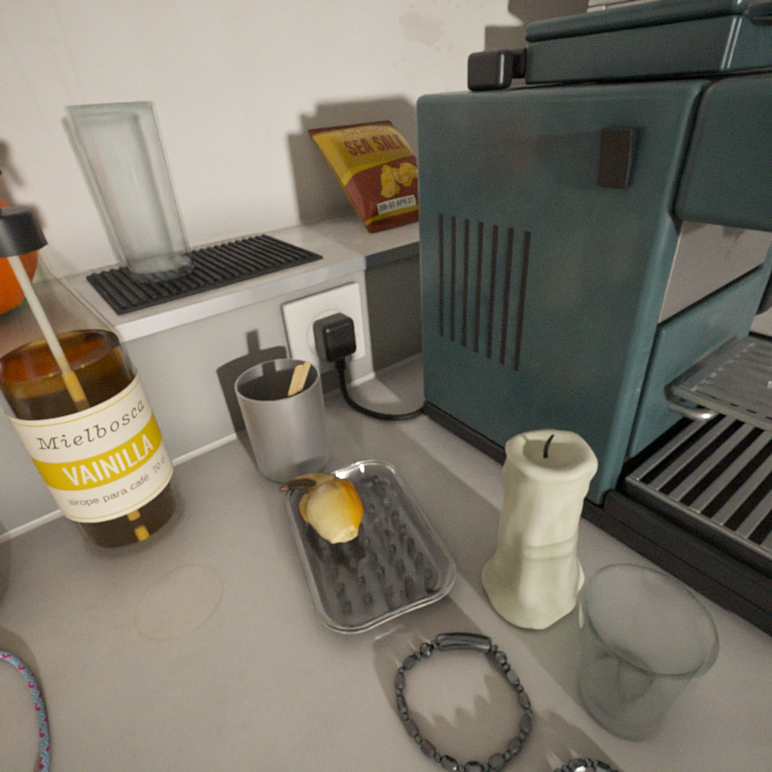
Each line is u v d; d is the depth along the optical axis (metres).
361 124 0.611
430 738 0.246
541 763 0.234
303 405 0.376
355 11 0.557
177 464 0.440
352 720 0.254
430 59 0.639
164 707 0.266
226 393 0.448
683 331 0.297
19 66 0.408
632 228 0.249
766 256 0.352
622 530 0.326
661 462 0.360
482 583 0.314
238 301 0.415
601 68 0.263
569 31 0.270
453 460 0.422
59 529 0.382
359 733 0.249
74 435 0.297
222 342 0.426
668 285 0.267
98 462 0.311
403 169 0.579
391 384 0.536
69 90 0.432
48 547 0.367
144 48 0.453
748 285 0.338
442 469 0.413
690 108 0.213
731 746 0.236
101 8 0.425
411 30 0.607
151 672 0.282
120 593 0.329
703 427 0.394
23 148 0.428
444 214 0.352
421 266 0.394
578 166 0.260
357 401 0.511
